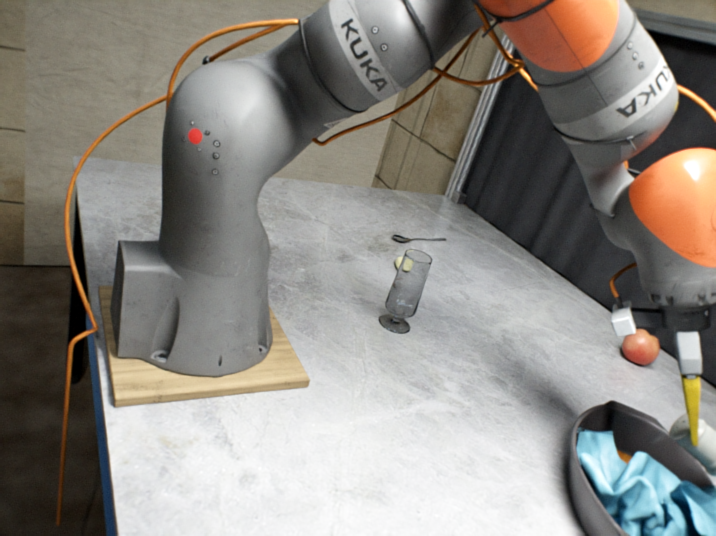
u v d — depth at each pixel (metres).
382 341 1.104
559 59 0.600
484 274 1.550
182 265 0.803
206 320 0.827
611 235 0.812
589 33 0.577
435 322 1.231
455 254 1.623
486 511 0.790
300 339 1.034
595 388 1.170
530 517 0.803
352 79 0.668
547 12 0.559
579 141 0.683
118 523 0.628
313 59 0.680
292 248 1.363
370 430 0.870
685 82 1.401
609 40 0.589
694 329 0.756
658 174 0.720
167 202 0.764
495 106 1.983
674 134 1.419
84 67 2.001
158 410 0.788
